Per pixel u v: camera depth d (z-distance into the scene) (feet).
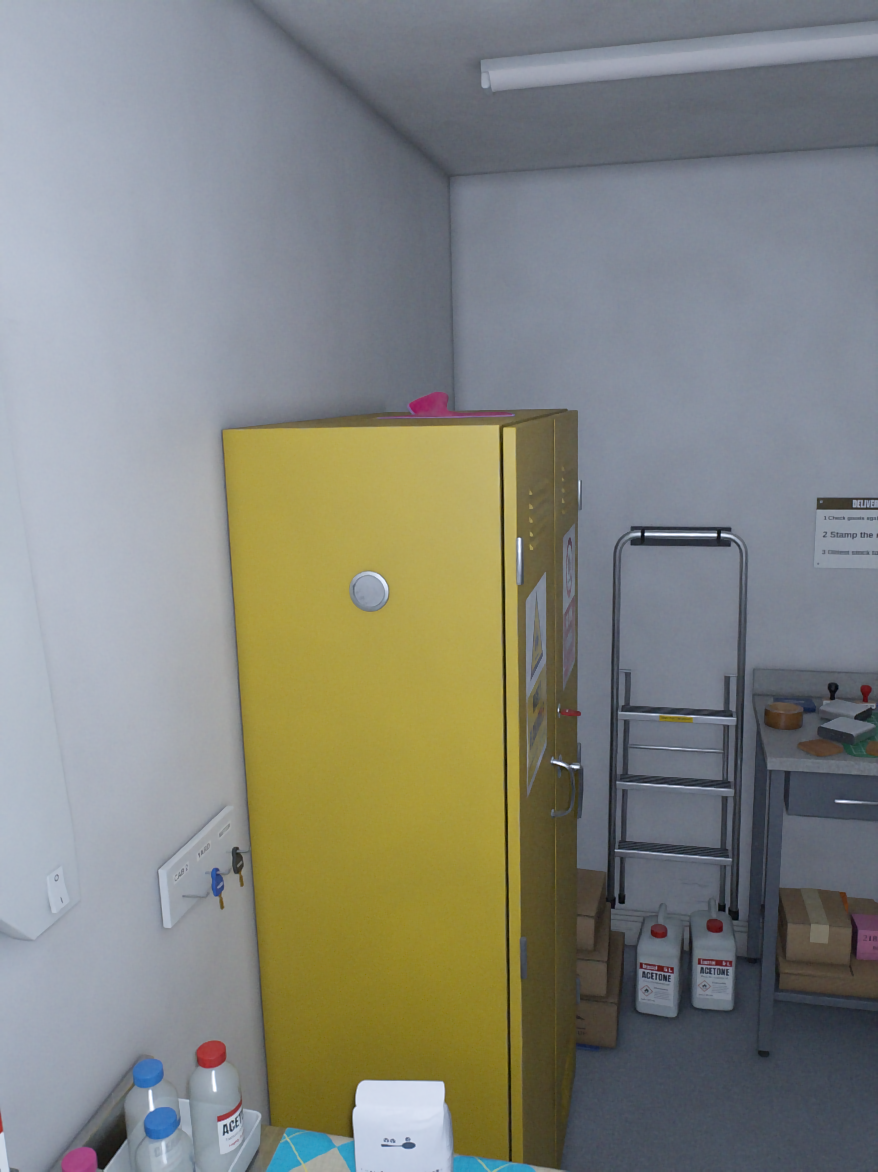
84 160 3.785
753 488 9.599
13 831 3.270
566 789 7.202
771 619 9.807
